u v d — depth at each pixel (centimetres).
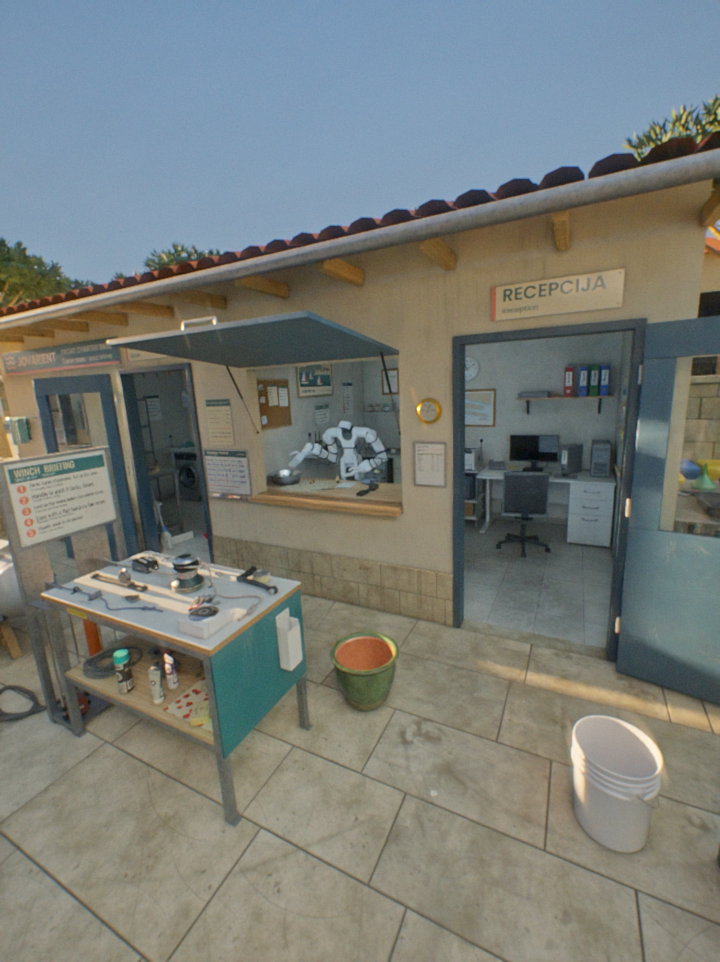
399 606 335.8
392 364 583.1
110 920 149.0
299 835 174.4
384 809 183.4
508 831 172.1
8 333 434.7
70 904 154.3
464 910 147.1
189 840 174.5
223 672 168.8
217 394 379.9
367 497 351.8
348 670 226.1
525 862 160.8
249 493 386.3
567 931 140.2
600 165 194.6
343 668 227.9
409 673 269.1
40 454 537.2
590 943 136.9
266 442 426.4
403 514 319.7
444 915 145.9
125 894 156.6
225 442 386.7
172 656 232.2
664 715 226.4
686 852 161.4
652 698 238.7
